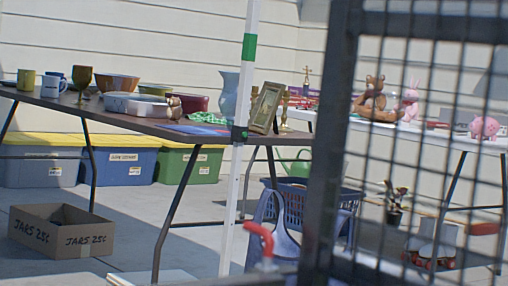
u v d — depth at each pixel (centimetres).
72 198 521.8
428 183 624.2
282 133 314.1
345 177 687.5
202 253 419.3
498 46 91.1
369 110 438.3
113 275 344.2
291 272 113.2
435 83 621.4
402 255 451.5
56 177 550.2
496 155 581.5
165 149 610.3
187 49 657.3
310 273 111.1
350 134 684.4
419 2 634.2
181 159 613.8
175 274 356.6
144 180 597.6
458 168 405.0
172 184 613.4
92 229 386.0
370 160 667.7
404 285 99.8
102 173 572.8
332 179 108.6
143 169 595.2
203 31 664.8
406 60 100.2
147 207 520.7
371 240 498.2
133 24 621.3
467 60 600.7
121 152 579.5
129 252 404.5
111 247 395.0
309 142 306.5
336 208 107.9
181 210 523.6
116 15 610.8
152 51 635.9
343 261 107.3
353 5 108.0
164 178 613.1
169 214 291.8
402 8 647.1
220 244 443.4
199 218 505.3
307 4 725.8
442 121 449.4
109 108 325.4
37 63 575.4
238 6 684.7
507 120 438.1
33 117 579.4
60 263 371.0
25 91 377.9
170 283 98.7
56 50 583.8
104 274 361.8
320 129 110.4
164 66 645.6
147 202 537.1
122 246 414.7
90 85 434.7
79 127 604.2
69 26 587.6
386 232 528.1
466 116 439.1
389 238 510.2
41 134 572.6
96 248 389.1
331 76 109.1
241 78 267.9
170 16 642.4
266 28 708.4
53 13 577.6
